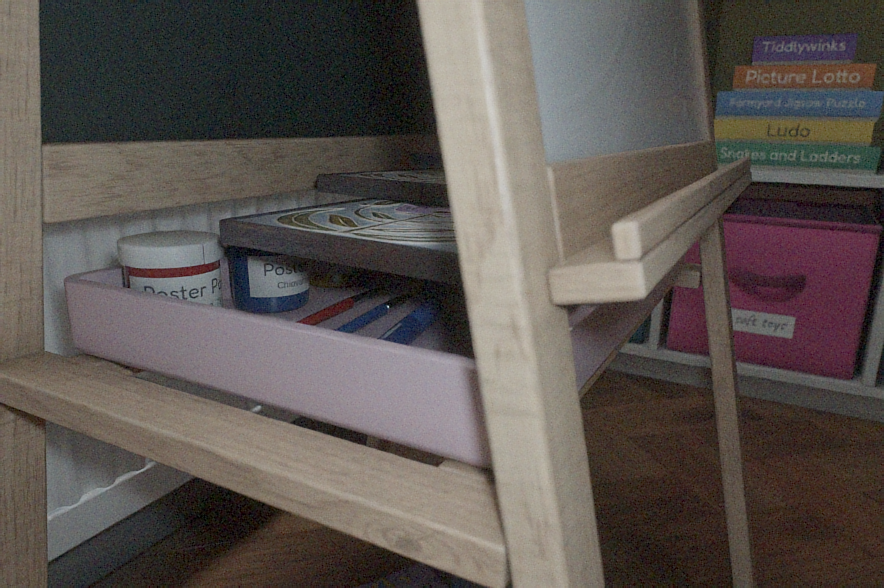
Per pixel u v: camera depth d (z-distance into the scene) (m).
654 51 0.418
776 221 1.131
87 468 0.569
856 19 1.295
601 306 0.344
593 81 0.289
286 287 0.435
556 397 0.207
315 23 0.499
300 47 0.493
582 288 0.201
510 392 0.198
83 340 0.371
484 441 0.255
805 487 0.923
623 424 1.105
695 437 1.064
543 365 0.199
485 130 0.183
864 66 1.101
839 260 1.100
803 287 1.135
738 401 0.653
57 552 0.549
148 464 0.623
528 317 0.192
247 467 0.267
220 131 0.454
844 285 1.104
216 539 0.786
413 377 0.264
